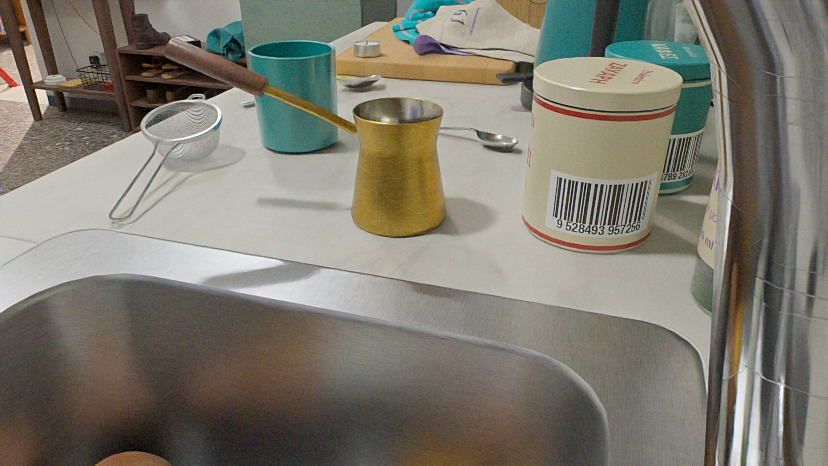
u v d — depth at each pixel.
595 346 0.349
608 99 0.391
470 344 0.356
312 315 0.381
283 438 0.431
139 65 3.280
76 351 0.418
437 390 0.374
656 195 0.443
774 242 0.071
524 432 0.364
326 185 0.546
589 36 0.666
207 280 0.407
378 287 0.400
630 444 0.286
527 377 0.349
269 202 0.515
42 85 3.454
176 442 0.465
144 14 3.119
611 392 0.316
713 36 0.067
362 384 0.390
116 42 3.467
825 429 0.077
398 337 0.367
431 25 0.970
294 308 0.384
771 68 0.063
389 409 0.392
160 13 3.305
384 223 0.459
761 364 0.078
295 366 0.401
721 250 0.080
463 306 0.382
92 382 0.431
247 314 0.395
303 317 0.383
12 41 3.338
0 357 0.373
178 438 0.463
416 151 0.443
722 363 0.085
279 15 2.632
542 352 0.344
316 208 0.506
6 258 0.434
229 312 0.399
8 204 0.509
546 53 0.711
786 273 0.071
